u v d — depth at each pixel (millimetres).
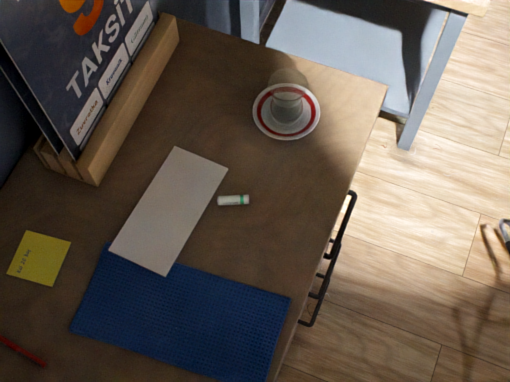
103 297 1007
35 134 1129
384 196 2056
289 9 2102
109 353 978
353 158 1103
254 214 1064
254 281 1019
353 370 1844
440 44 1625
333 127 1127
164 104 1149
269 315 992
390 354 1861
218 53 1191
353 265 1967
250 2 1762
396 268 1962
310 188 1082
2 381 963
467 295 1926
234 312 997
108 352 978
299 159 1103
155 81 1160
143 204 1062
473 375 1835
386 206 2042
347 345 1872
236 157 1106
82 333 988
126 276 1021
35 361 964
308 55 2030
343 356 1860
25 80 837
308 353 1865
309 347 1871
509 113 2170
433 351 1863
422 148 2122
